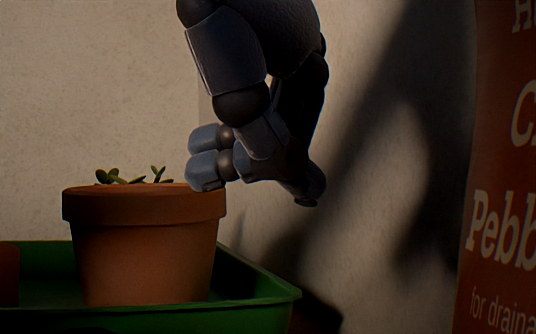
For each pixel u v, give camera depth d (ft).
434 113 1.518
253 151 1.101
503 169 0.817
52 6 4.384
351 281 1.954
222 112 1.087
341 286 2.027
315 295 2.247
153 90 4.353
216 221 2.095
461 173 1.395
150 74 4.364
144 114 4.330
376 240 1.800
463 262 0.868
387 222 1.738
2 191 4.219
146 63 4.372
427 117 1.549
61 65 4.340
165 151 4.308
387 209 1.742
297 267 2.441
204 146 1.271
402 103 1.676
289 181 1.106
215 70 1.076
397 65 1.706
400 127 1.684
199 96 4.315
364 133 1.900
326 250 2.164
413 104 1.619
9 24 4.354
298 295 1.845
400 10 1.690
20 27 4.356
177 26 4.413
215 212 2.050
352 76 1.990
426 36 1.559
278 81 1.193
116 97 4.334
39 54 4.341
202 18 1.079
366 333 1.829
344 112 2.047
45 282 2.905
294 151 1.099
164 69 4.373
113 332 1.639
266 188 2.857
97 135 4.297
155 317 1.803
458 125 1.414
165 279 1.981
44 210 4.219
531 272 0.696
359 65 1.940
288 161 1.091
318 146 2.261
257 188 2.994
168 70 4.374
